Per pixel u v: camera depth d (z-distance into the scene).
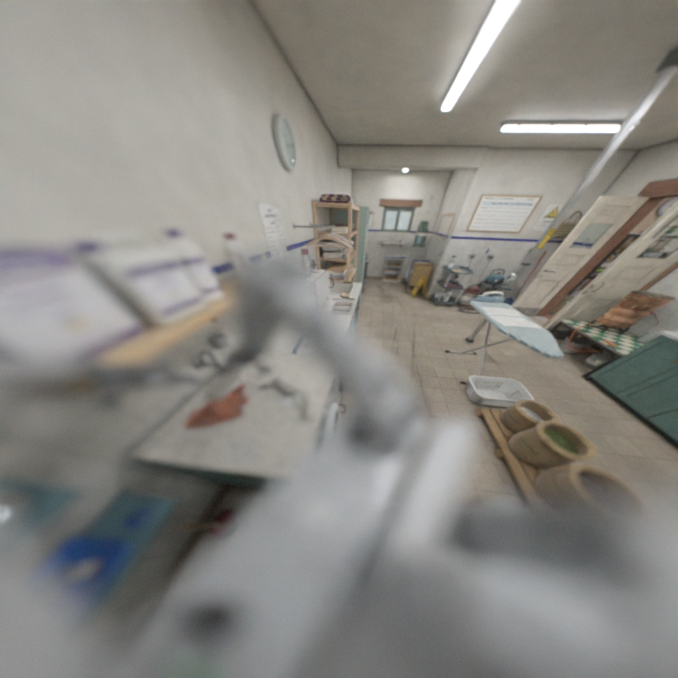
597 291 2.337
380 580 0.186
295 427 0.774
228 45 0.826
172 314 0.579
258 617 0.212
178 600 0.220
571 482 1.014
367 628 0.171
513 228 3.204
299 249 1.868
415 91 1.504
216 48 0.775
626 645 0.278
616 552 0.102
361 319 3.356
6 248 0.341
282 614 0.214
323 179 2.282
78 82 0.455
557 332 2.846
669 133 2.022
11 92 0.378
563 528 0.123
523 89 1.440
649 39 1.027
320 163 2.111
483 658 0.066
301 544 0.260
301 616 0.214
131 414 0.658
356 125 2.085
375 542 0.910
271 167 1.244
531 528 0.143
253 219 1.142
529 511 0.155
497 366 2.363
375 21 0.983
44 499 0.387
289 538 0.265
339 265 2.928
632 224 2.532
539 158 2.597
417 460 0.365
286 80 1.275
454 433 0.331
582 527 0.115
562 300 3.541
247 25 0.908
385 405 0.275
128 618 0.741
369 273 5.546
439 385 2.059
